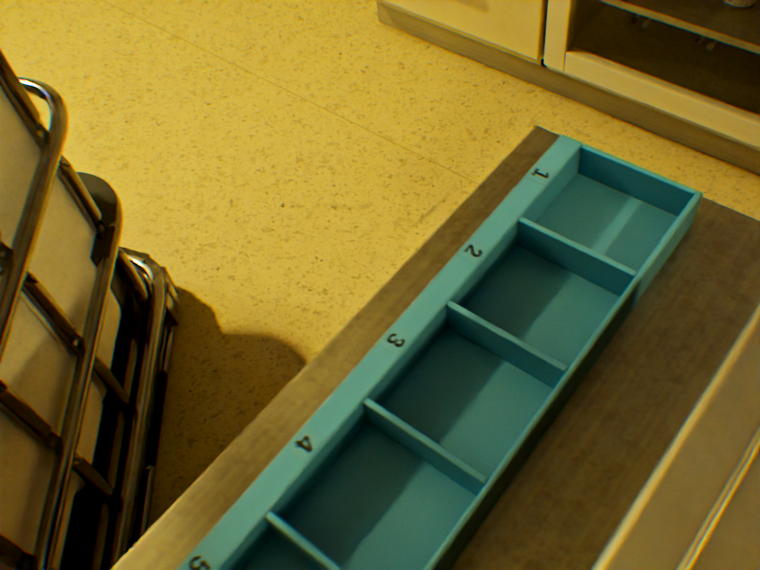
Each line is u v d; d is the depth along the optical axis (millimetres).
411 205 1657
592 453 384
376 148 1775
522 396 403
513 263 456
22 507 950
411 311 413
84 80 2045
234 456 403
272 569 362
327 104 1887
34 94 1155
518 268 453
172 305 1475
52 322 1049
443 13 1786
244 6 2180
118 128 1911
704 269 444
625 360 414
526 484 378
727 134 1505
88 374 1088
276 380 1427
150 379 1322
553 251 444
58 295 1093
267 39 2074
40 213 996
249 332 1499
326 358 434
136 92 1991
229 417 1390
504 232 440
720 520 232
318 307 1518
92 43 2145
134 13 2214
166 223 1698
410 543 363
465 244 438
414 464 386
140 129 1900
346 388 389
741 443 246
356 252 1594
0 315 889
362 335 441
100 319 1146
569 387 388
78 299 1155
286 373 1434
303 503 380
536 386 406
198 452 1354
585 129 1744
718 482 239
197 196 1739
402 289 457
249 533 350
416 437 370
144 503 1287
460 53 1946
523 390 405
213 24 2142
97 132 1910
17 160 1019
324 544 366
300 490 374
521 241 458
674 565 226
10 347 955
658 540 230
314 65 1985
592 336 393
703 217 467
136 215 1722
